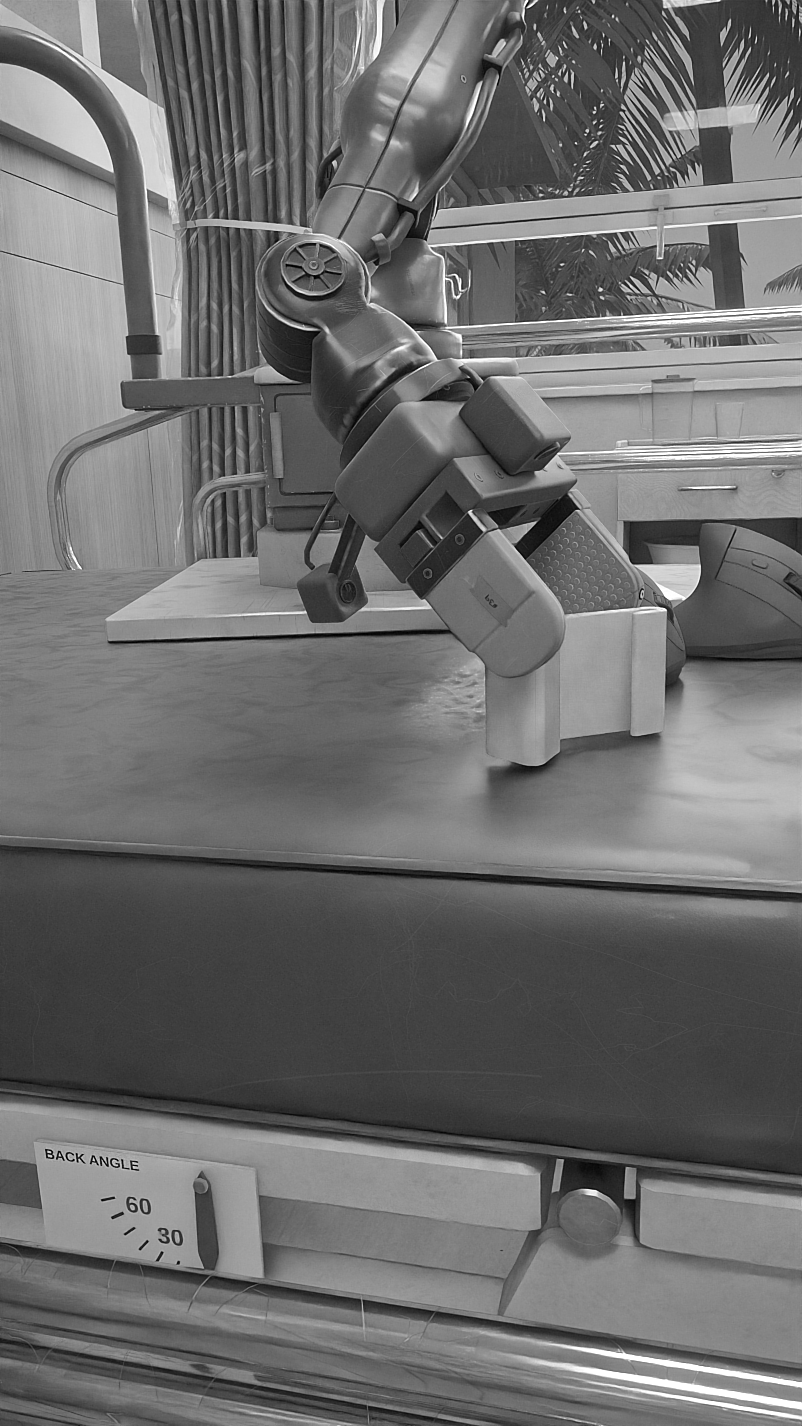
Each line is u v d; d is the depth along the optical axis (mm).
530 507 473
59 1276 367
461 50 512
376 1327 341
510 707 442
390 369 452
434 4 518
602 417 2967
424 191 498
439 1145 400
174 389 937
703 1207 375
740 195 2804
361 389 454
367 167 494
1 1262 374
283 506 880
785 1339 389
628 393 2909
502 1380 327
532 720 436
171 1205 427
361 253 484
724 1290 390
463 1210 398
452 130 502
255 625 768
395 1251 1199
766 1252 373
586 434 2987
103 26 2320
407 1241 1214
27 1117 437
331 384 459
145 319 931
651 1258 394
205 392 938
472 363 852
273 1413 358
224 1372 373
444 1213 400
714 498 2449
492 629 420
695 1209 375
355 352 458
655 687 478
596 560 486
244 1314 350
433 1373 332
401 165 497
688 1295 394
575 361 2998
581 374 3001
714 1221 375
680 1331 398
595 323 1183
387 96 496
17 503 1694
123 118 894
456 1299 437
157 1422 365
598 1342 330
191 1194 424
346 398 457
